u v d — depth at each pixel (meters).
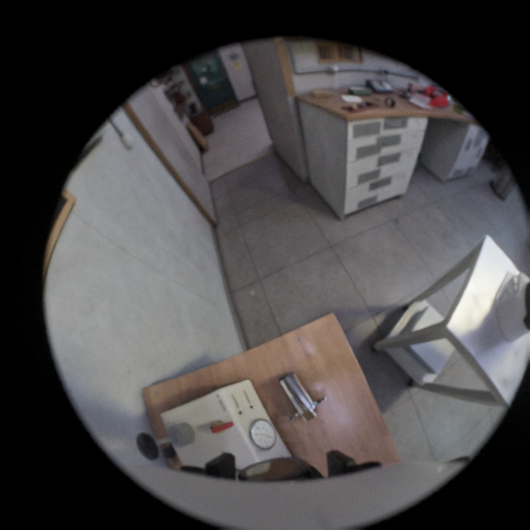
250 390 0.287
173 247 0.828
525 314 0.201
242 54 2.189
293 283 1.329
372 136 0.784
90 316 0.278
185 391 0.324
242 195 1.788
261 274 1.402
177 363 0.538
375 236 1.346
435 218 1.308
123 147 0.511
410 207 1.389
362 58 0.611
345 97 0.747
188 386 0.327
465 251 1.151
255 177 1.870
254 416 0.254
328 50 0.554
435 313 0.780
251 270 1.431
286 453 0.238
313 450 0.249
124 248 0.476
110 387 0.257
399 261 1.240
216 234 1.649
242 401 0.259
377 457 0.222
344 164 0.952
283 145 1.603
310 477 0.072
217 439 0.216
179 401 0.317
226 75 2.690
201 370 0.335
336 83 0.836
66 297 0.215
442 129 1.013
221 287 1.286
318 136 1.018
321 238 1.421
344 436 0.250
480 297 0.333
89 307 0.283
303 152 1.361
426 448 0.739
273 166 1.894
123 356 0.339
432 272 1.160
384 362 1.030
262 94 1.211
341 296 1.233
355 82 0.835
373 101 0.709
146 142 0.751
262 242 1.508
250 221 1.624
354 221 1.427
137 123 0.602
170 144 1.054
